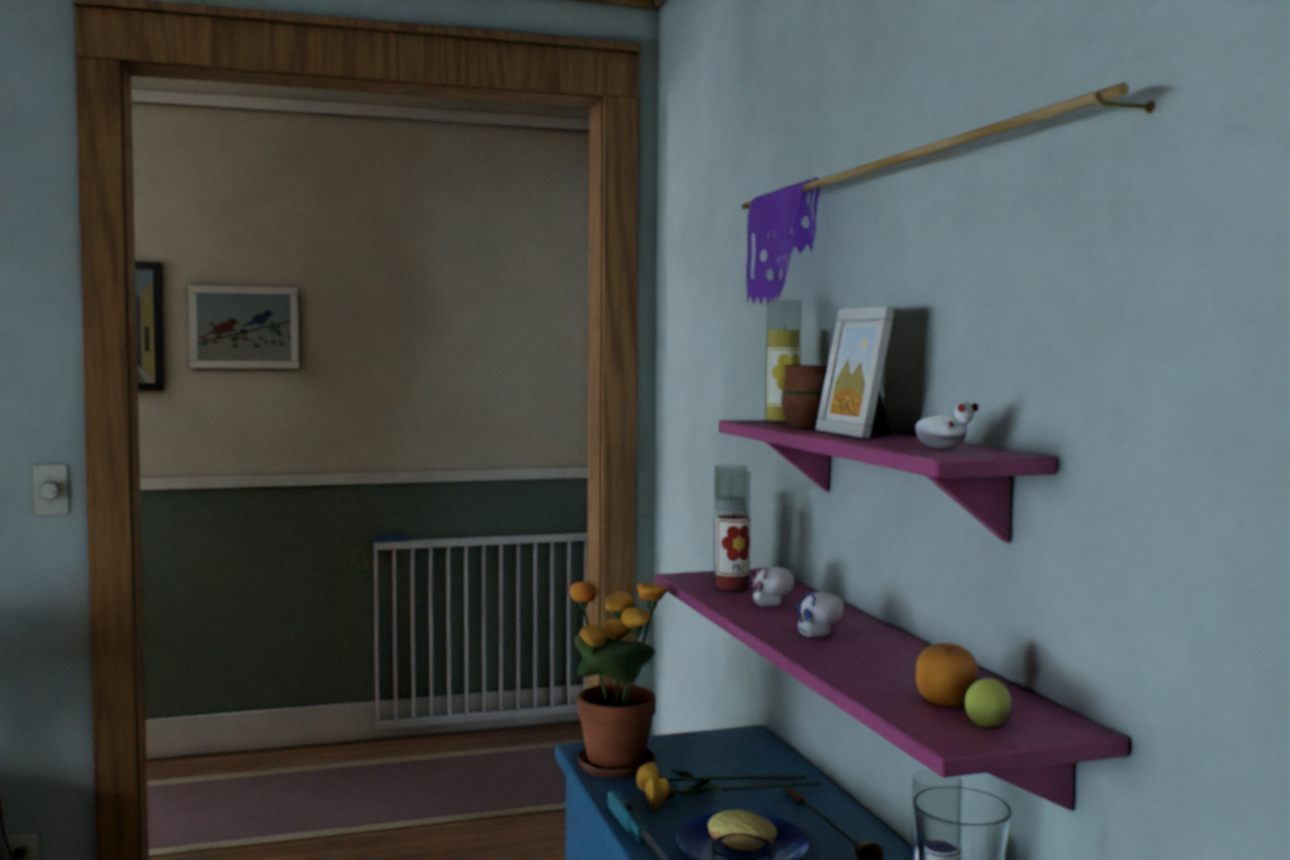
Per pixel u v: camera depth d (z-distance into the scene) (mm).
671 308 2776
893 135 1733
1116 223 1263
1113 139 1266
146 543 4092
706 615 1865
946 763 1181
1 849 2538
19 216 2463
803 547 2062
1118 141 1258
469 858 3357
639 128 2849
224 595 4181
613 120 2811
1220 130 1119
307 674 4287
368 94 4208
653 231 2878
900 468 1393
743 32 2308
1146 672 1227
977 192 1520
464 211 4339
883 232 1766
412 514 4360
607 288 2836
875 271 1792
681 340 2707
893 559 1749
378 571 4337
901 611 1727
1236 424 1105
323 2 2613
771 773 1982
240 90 4080
